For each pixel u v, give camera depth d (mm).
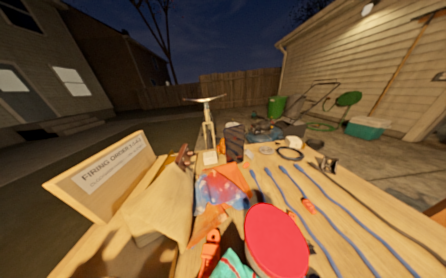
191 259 179
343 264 159
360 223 196
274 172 335
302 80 3287
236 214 235
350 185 271
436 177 1039
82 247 194
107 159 242
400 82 1602
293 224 137
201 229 211
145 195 204
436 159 1239
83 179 196
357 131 1823
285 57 3813
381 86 1782
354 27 2015
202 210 240
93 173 212
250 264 146
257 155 425
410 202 867
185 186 251
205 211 240
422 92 1443
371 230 185
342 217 212
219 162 408
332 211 223
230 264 129
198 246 193
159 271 159
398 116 1652
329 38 2440
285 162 372
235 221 223
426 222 193
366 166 1245
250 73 4974
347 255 166
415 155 1327
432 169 1124
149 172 367
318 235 191
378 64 1787
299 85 3429
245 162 393
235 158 371
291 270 104
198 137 2512
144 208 186
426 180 1021
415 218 199
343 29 2181
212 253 170
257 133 1779
